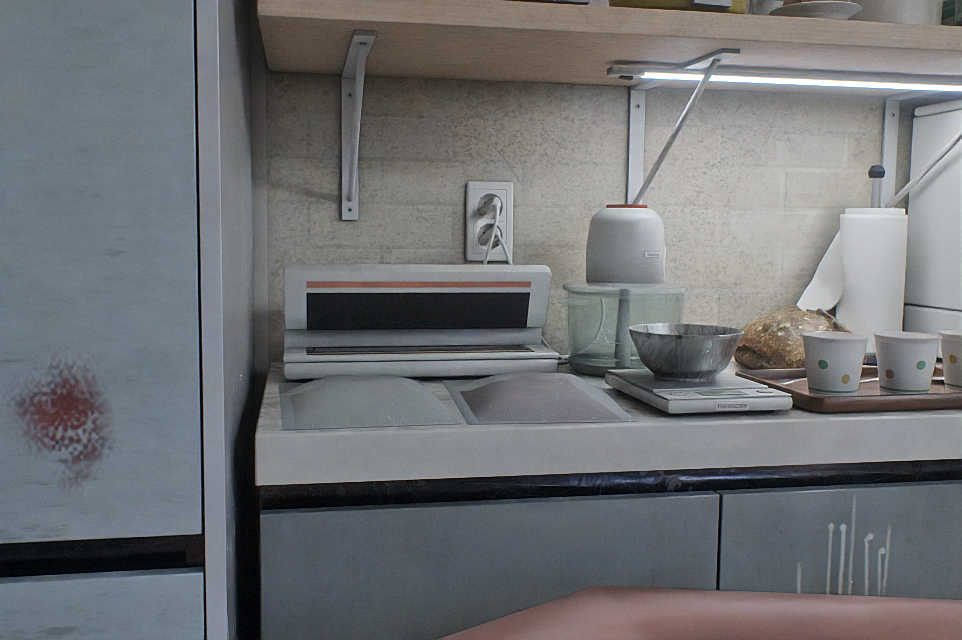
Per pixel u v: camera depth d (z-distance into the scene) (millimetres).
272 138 1377
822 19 1113
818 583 1071
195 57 808
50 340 800
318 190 1396
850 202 1557
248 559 1209
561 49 1167
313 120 1385
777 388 1126
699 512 1036
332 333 1296
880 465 1119
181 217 810
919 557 1092
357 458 939
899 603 882
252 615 1300
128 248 804
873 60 1218
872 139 1553
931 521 1091
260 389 1408
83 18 780
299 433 929
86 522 819
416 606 986
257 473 922
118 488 822
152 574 838
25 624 818
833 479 1109
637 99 1465
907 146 1566
